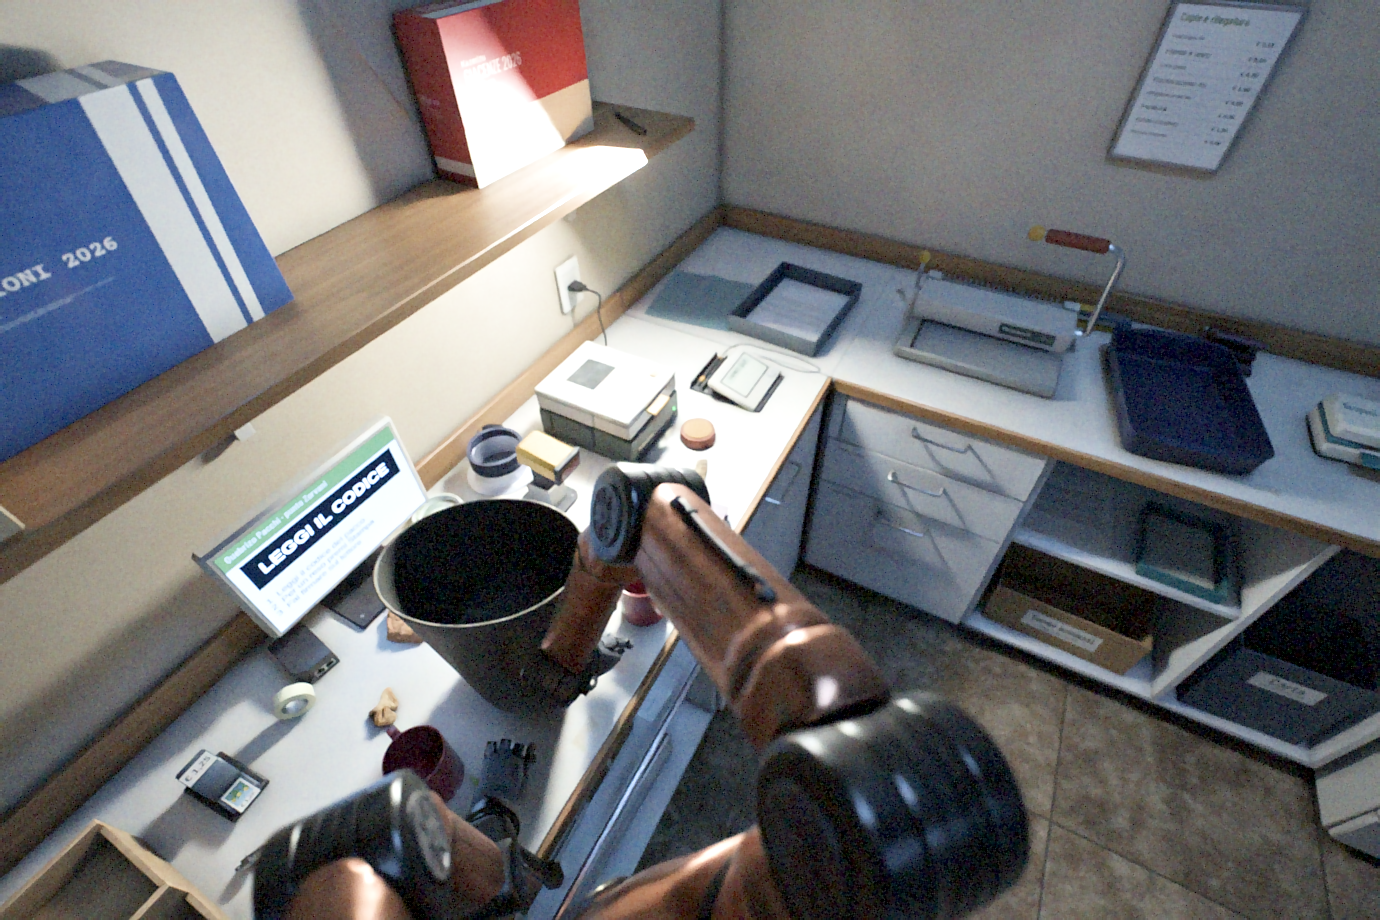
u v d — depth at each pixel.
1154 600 1.807
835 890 0.300
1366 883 1.562
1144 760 1.767
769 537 1.547
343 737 0.949
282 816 0.874
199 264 0.698
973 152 1.656
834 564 2.039
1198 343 1.535
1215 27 1.290
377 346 1.091
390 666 1.029
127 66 0.640
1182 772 1.745
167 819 0.872
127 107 0.602
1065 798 1.700
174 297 0.687
